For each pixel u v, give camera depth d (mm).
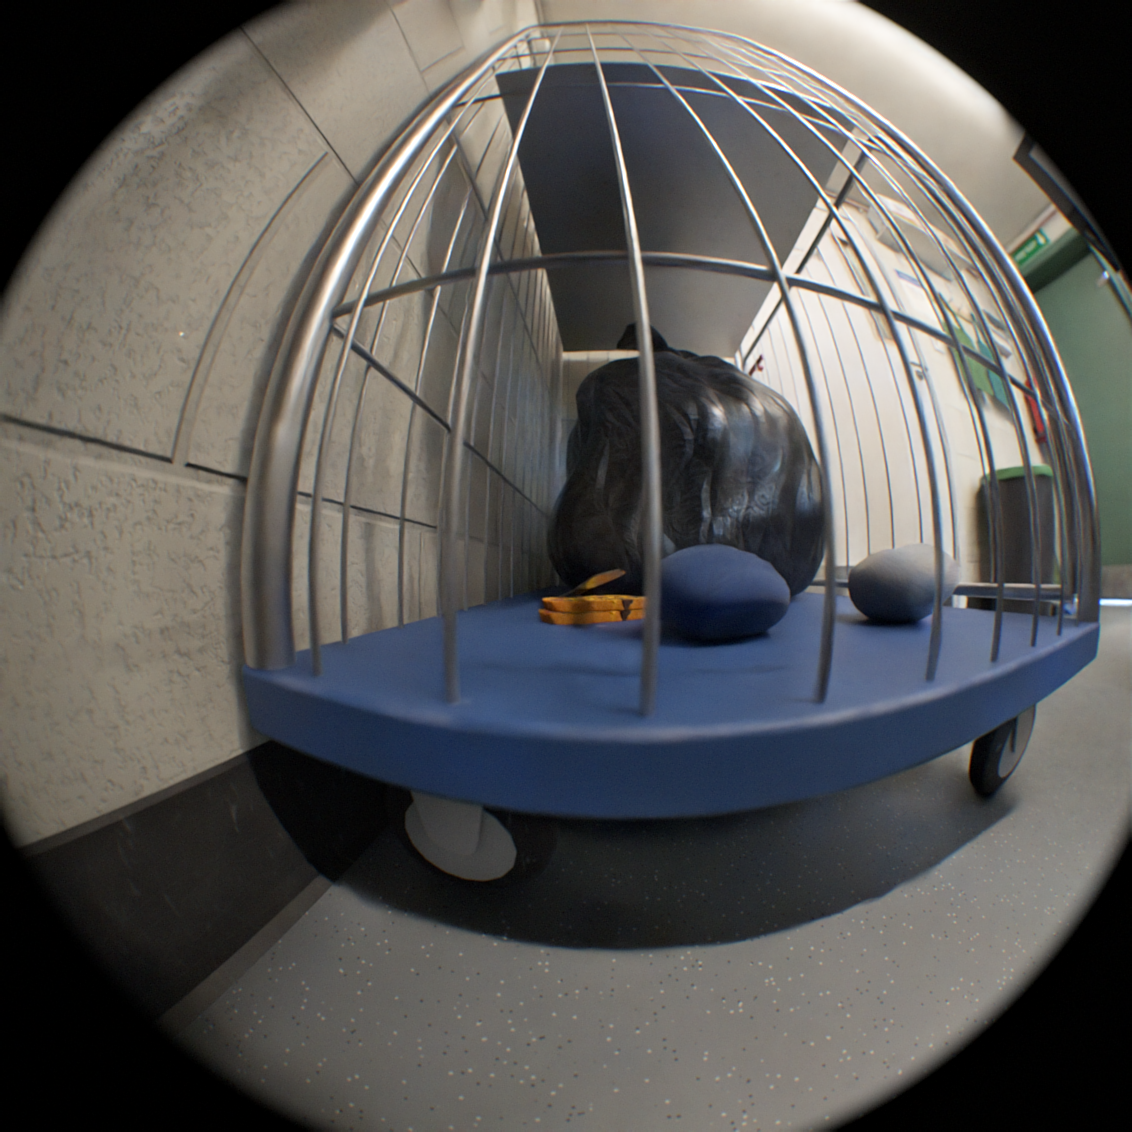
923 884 72
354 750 86
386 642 163
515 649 167
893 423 860
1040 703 149
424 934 102
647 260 94
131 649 56
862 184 79
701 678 118
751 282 523
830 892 106
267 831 98
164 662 71
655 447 90
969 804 107
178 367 66
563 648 172
